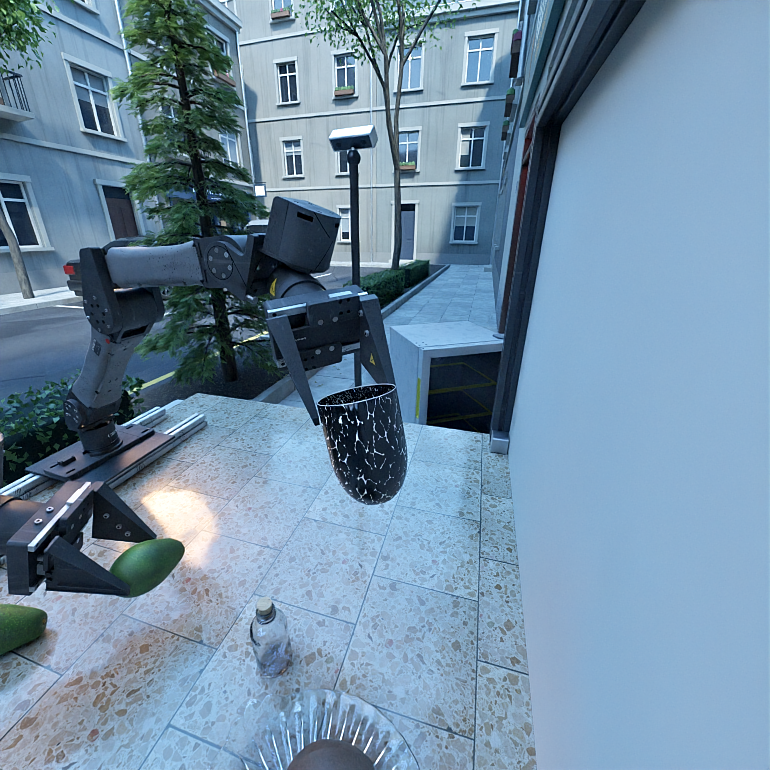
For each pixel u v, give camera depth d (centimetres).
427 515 61.2
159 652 40.6
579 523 29.0
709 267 16.0
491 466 74.3
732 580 12.6
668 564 16.5
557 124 56.6
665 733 15.0
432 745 33.2
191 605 46.0
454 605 46.2
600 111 35.9
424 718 35.1
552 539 36.2
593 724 21.9
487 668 39.3
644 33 26.2
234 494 66.0
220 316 294.9
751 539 12.0
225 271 40.0
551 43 245.1
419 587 48.6
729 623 12.5
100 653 40.4
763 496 11.7
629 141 27.2
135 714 35.1
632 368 22.7
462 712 35.6
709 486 14.4
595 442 27.6
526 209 63.1
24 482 63.9
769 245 12.6
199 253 41.5
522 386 68.7
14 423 152.2
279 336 30.7
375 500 30.2
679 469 16.6
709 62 17.5
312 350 35.0
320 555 53.4
